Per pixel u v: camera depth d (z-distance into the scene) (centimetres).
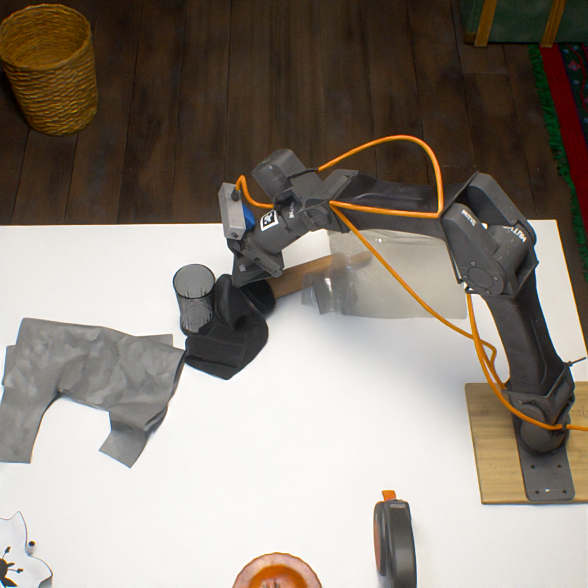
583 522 138.1
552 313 158.6
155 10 322.3
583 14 303.4
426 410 148.0
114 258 163.8
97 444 144.0
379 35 316.7
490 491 139.2
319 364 152.4
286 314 157.8
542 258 165.1
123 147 286.6
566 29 308.2
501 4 299.9
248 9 323.3
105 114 294.3
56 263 163.0
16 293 159.4
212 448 143.9
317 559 134.4
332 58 310.0
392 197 123.2
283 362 152.6
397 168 283.4
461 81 304.9
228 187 138.4
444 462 143.1
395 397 149.2
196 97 299.1
